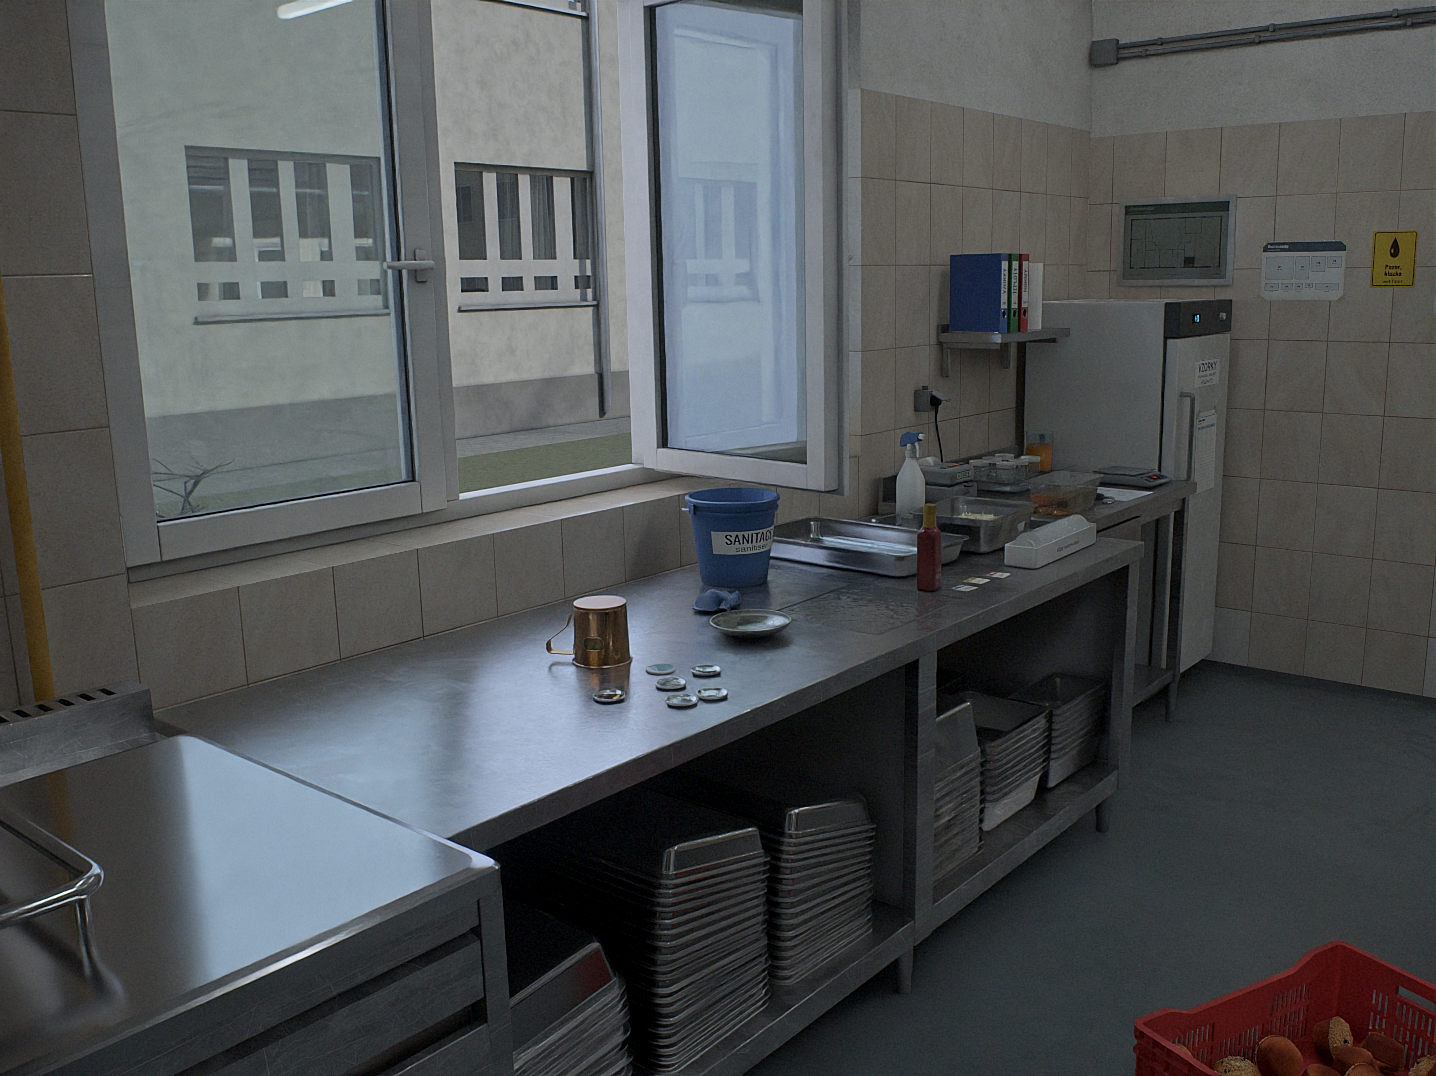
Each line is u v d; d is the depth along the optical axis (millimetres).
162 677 2357
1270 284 4728
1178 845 3561
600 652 2449
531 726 2141
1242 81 4668
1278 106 4603
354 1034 1387
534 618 2837
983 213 4487
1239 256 4784
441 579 2836
